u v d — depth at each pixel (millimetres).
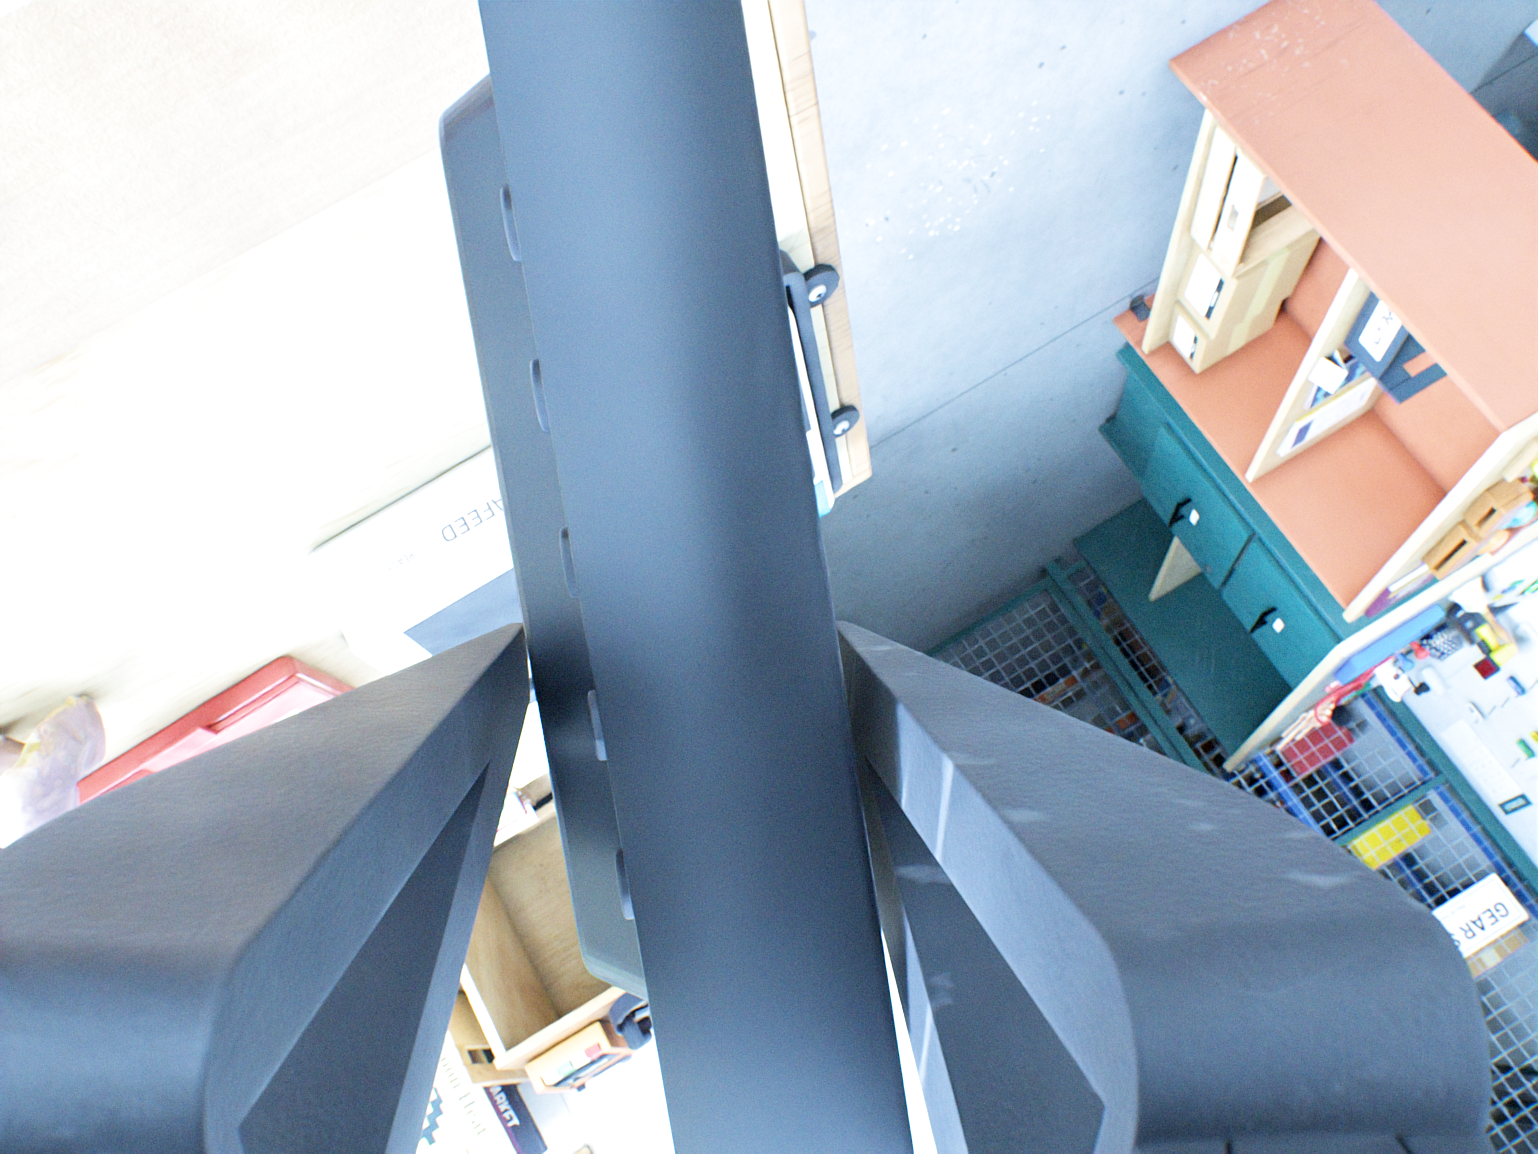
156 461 408
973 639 4998
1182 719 5154
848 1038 118
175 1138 68
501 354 127
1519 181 2161
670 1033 119
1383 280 2135
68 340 345
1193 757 4366
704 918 118
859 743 133
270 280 371
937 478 3420
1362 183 2197
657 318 112
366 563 484
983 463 3504
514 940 2804
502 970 2597
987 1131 104
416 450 474
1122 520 4568
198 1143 68
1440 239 2146
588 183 111
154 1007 68
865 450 678
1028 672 6020
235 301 370
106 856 82
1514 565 3086
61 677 476
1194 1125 71
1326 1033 71
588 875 132
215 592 482
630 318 112
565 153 111
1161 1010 71
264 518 461
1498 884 4122
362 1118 103
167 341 369
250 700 539
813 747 116
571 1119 2742
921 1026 115
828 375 590
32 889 77
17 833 459
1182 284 2845
